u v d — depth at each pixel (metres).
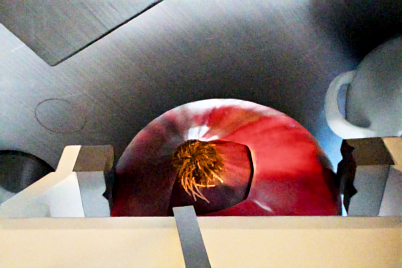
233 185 0.139
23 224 0.120
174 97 0.505
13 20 0.367
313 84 0.470
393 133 0.359
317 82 0.467
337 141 0.530
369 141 0.146
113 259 0.107
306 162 0.147
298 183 0.143
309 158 0.149
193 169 0.137
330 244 0.103
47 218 0.122
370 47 0.429
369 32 0.417
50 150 0.600
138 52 0.463
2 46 0.476
